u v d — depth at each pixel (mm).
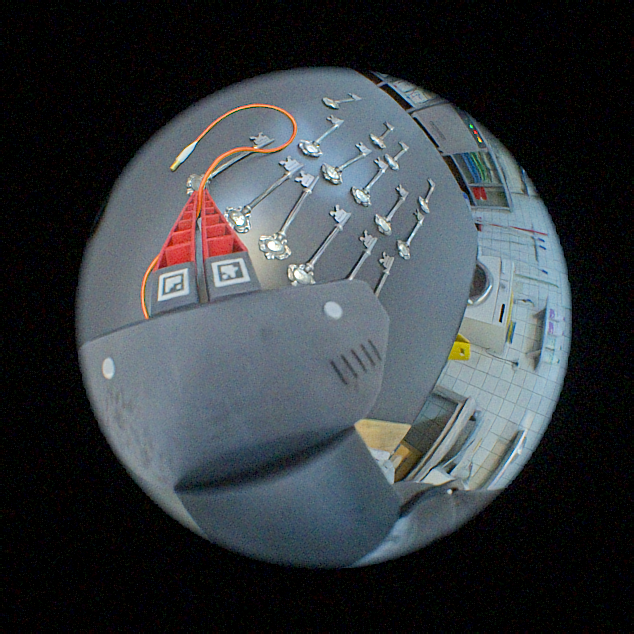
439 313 407
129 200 93
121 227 98
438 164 335
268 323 54
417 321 360
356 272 254
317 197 212
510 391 987
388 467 340
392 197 271
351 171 225
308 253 224
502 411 967
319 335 57
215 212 99
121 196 81
